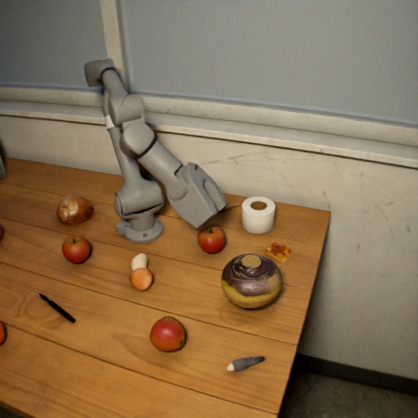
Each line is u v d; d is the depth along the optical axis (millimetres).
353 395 1561
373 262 1264
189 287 974
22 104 1426
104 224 1179
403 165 1031
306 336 1555
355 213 1192
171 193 954
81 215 1171
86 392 756
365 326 1424
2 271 1031
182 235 1128
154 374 788
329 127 1129
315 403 1546
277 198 1258
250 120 1201
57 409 726
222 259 1047
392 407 1503
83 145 1405
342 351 1536
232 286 846
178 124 1214
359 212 1186
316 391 1589
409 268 1229
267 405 726
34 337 862
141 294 960
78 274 1018
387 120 1092
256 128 1175
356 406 1522
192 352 828
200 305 928
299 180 1198
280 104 1189
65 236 1140
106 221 1190
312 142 1098
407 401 1517
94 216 1211
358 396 1556
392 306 1333
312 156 1141
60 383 771
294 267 1014
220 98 1239
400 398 1531
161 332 793
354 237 1239
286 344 834
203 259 1049
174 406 732
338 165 1129
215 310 915
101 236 1136
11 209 1256
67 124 1377
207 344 842
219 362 806
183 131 1204
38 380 776
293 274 995
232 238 1111
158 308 925
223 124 1203
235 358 812
